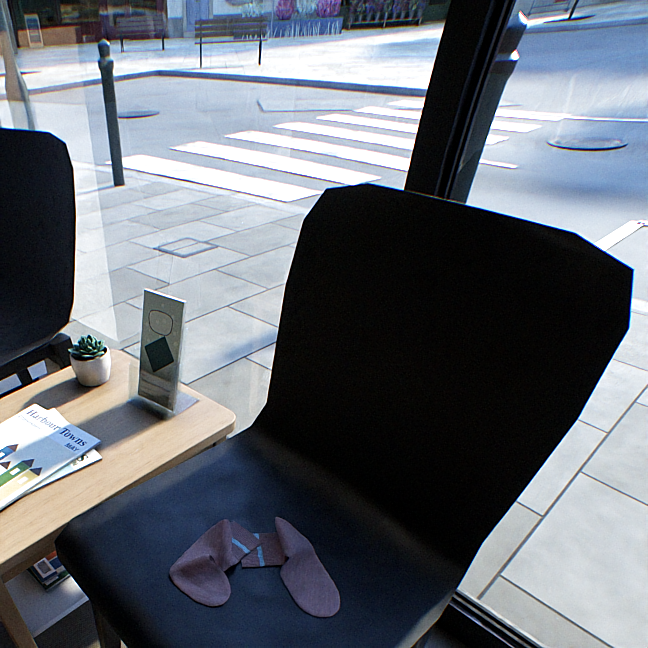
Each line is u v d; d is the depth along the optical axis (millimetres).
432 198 521
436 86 582
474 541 611
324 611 630
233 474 801
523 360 506
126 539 716
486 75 567
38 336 1152
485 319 529
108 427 957
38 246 1180
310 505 756
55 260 1145
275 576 678
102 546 705
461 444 603
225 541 689
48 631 1154
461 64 554
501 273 498
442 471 636
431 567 646
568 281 445
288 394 783
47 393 1049
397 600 632
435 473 646
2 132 1063
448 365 586
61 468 871
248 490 782
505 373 528
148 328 915
